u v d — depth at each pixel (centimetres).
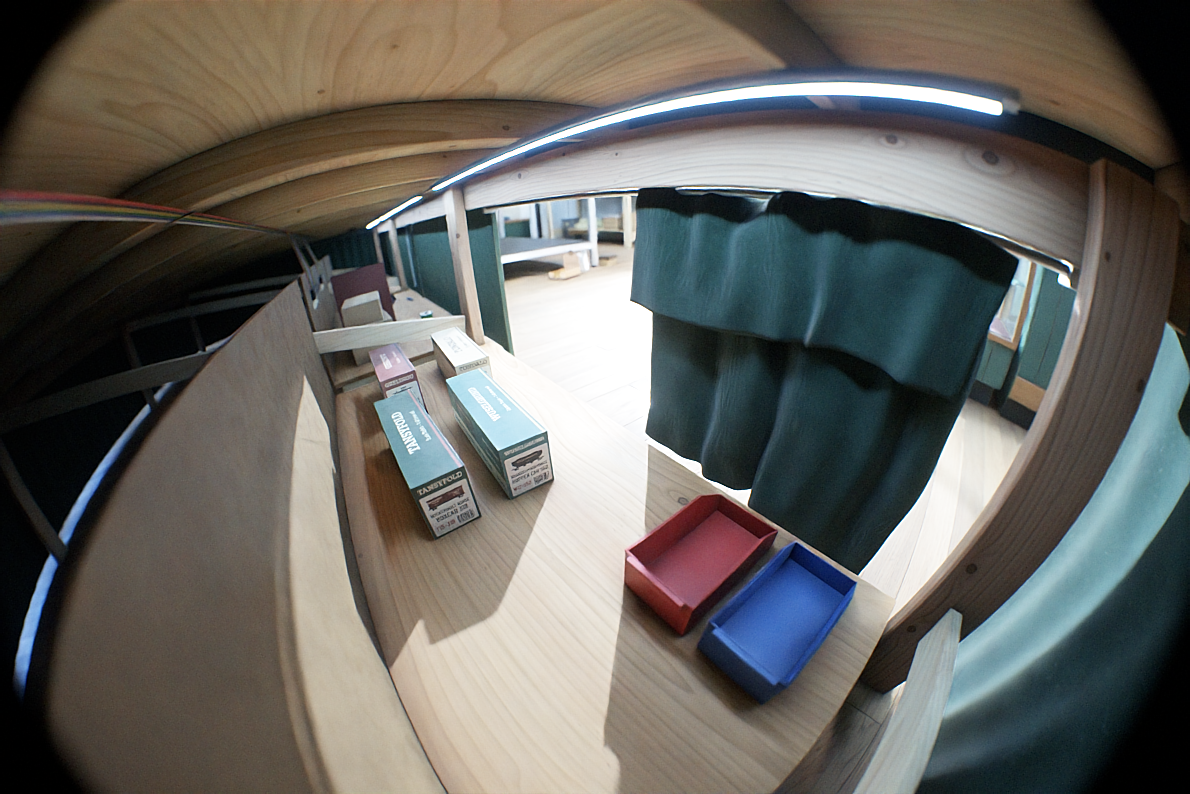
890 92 12.3
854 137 21.7
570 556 47.1
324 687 16.4
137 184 14.4
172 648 5.7
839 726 28.0
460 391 68.4
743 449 57.4
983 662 18.5
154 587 6.5
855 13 11.1
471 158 74.0
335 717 14.8
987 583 17.9
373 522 52.2
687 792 19.5
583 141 49.8
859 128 20.8
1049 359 55.5
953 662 15.6
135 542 6.4
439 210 118.7
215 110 13.9
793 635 32.6
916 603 25.8
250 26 7.3
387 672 30.4
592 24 20.4
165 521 9.2
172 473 11.2
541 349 146.0
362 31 14.3
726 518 50.3
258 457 25.4
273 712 9.5
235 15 5.6
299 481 35.4
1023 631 14.4
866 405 38.4
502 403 63.5
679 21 19.1
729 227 43.8
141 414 124.1
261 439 27.6
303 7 8.5
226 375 22.7
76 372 57.8
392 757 17.2
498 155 51.2
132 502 7.1
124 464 77.8
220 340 241.9
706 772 21.1
